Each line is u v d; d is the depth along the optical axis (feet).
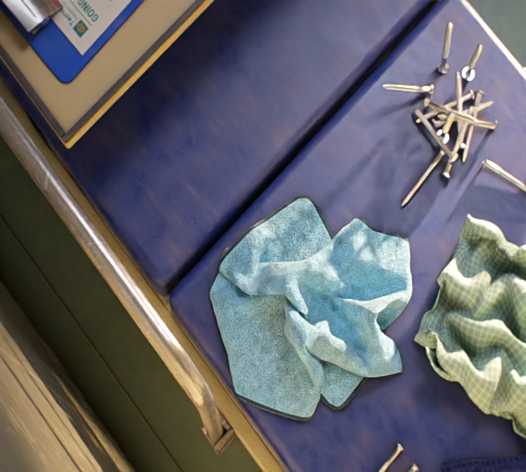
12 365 3.954
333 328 4.620
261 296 4.656
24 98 4.912
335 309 4.661
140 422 7.210
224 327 4.636
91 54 4.303
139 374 7.276
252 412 4.624
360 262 4.664
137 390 7.254
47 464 2.994
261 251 4.693
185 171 4.832
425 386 4.637
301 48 4.956
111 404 7.234
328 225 4.783
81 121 4.235
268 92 4.911
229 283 4.699
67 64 4.294
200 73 4.928
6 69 4.935
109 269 3.831
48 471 2.915
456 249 4.684
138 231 4.774
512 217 4.794
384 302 4.542
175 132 4.870
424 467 4.567
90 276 7.414
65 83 4.288
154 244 4.762
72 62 4.296
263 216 4.791
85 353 7.304
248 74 4.928
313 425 4.601
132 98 4.902
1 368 3.534
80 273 7.418
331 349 4.489
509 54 4.963
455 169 4.839
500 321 4.537
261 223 4.746
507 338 4.505
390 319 4.665
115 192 4.811
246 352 4.623
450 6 5.001
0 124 3.948
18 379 3.817
